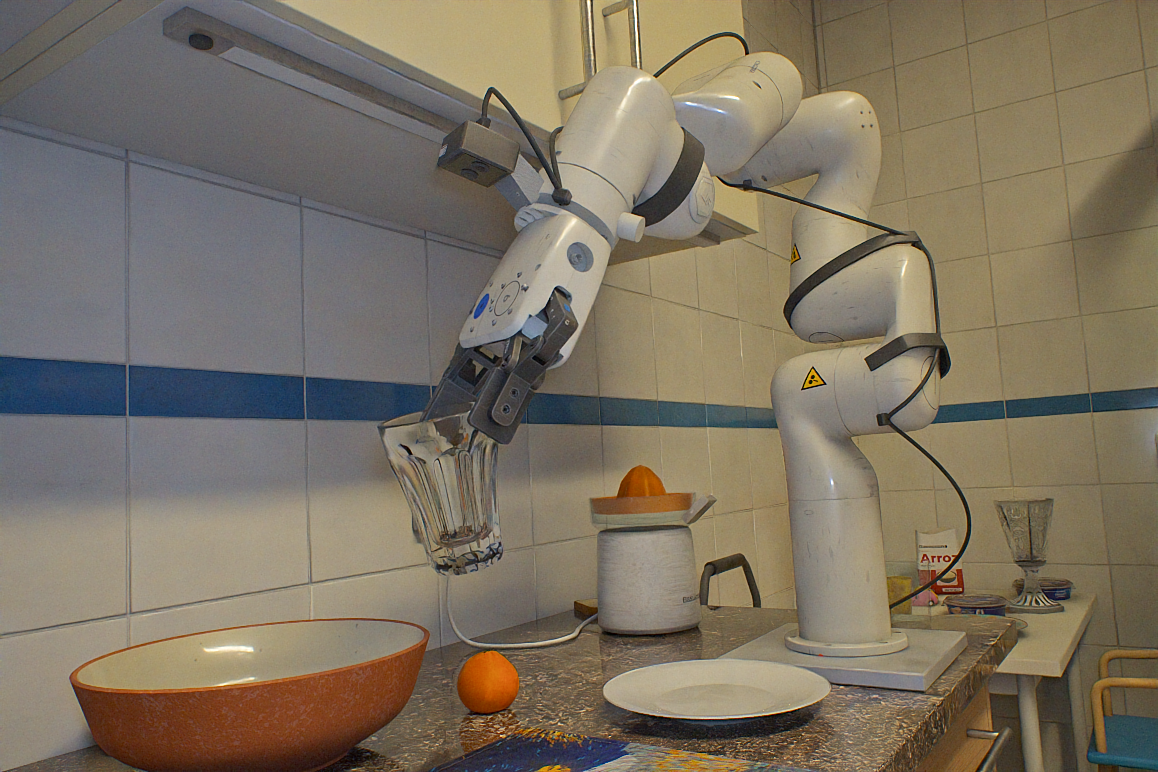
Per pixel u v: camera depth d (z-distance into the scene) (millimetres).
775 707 714
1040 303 2310
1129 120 2215
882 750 631
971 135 2431
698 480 1765
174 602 839
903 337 851
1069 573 2241
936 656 840
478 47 777
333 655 817
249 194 956
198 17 603
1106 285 2226
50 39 630
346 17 649
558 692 848
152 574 824
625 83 636
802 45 2608
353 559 1022
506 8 818
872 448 2543
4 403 735
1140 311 2181
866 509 889
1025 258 2337
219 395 901
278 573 937
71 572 765
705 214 709
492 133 585
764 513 2020
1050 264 2302
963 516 2393
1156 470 2145
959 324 2423
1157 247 2167
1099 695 1603
